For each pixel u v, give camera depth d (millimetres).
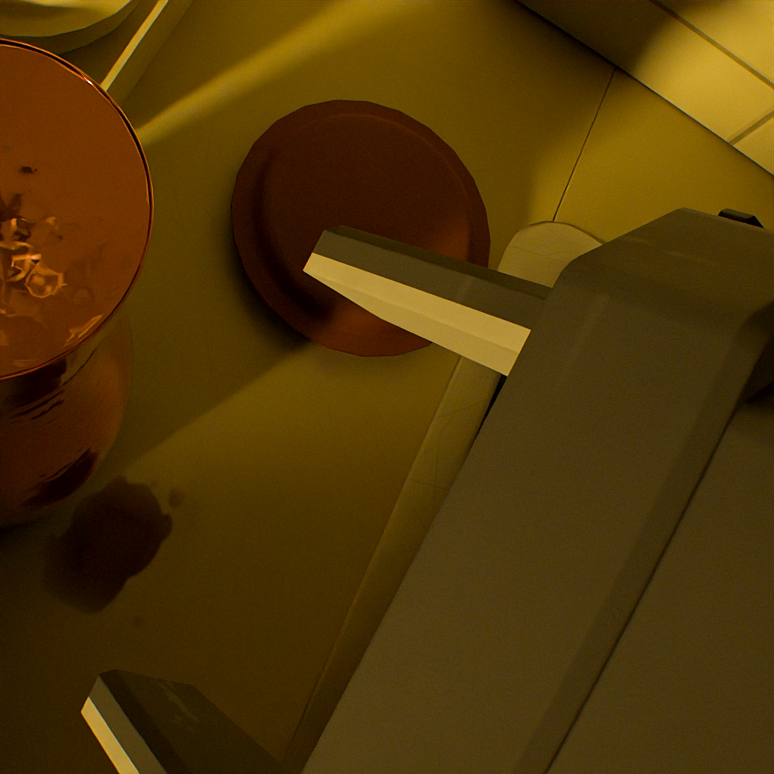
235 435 422
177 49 452
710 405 93
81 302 221
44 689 375
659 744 87
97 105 232
